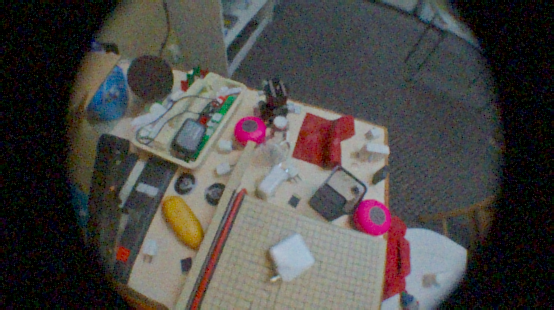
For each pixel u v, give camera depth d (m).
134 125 0.428
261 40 2.033
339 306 0.317
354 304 0.320
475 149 1.653
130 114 0.523
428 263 0.490
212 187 0.446
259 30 2.041
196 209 0.422
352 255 0.365
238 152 0.506
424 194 1.340
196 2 1.063
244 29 2.113
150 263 0.343
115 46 0.612
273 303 0.309
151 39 1.103
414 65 2.217
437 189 1.374
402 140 1.571
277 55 1.928
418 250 0.507
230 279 0.320
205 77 0.513
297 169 0.503
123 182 0.419
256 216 0.382
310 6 2.648
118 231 0.321
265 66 1.818
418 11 3.097
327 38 2.225
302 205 0.457
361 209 0.418
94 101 0.487
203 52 1.380
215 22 1.155
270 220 0.381
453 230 1.219
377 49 2.265
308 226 0.384
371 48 2.254
